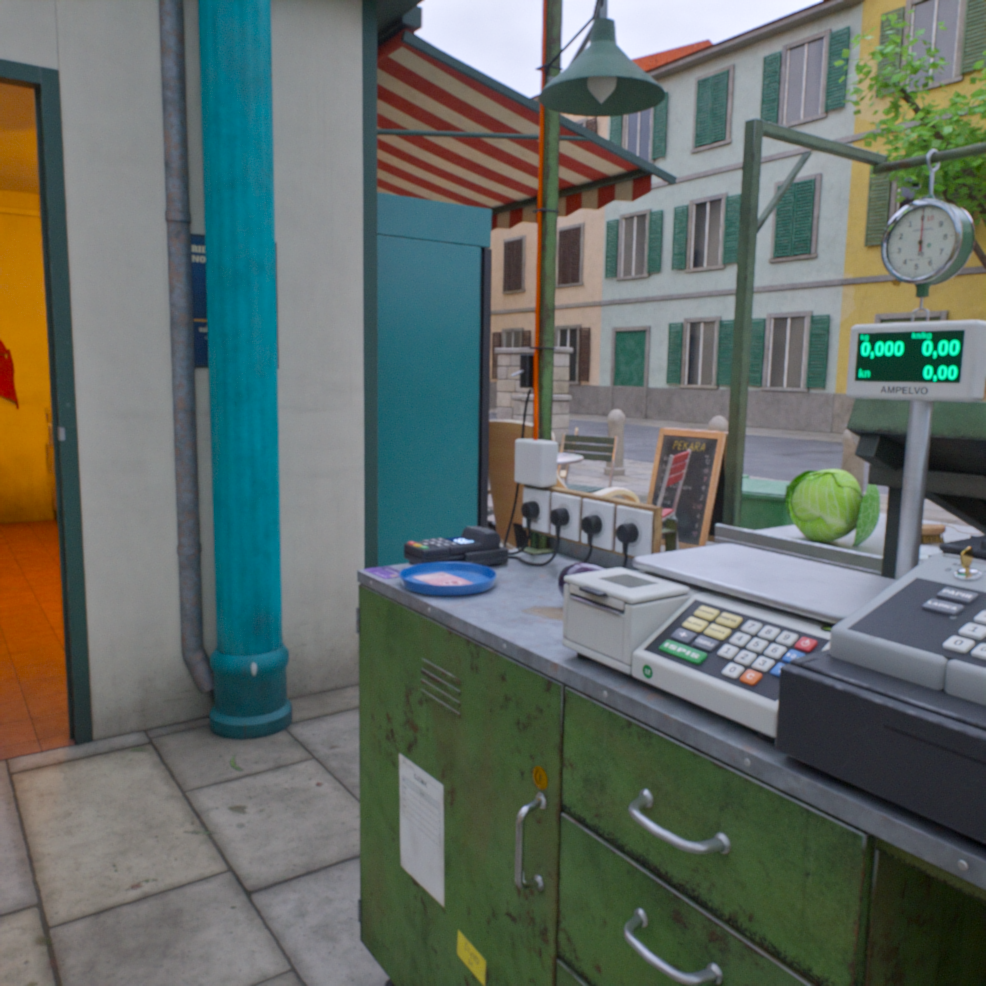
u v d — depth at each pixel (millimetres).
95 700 2761
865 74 15601
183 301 2736
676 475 4786
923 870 712
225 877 2042
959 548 904
